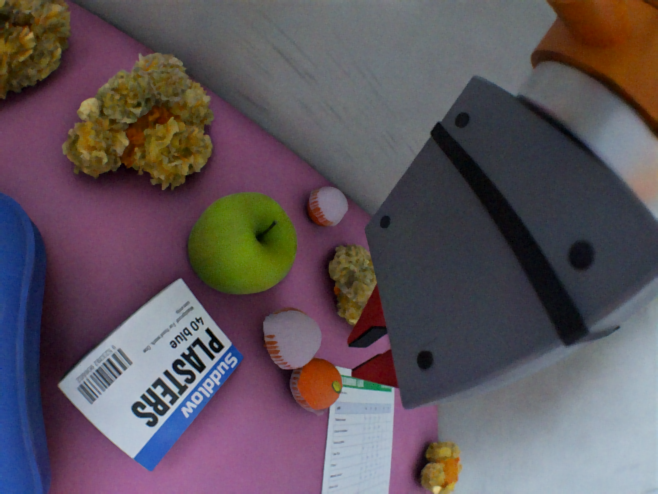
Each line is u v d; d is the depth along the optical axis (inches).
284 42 8.00
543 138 1.99
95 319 4.60
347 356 11.72
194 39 7.39
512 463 14.21
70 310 4.14
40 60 3.06
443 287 3.02
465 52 7.82
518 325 2.00
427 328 3.10
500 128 2.53
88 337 4.33
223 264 6.09
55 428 2.81
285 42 8.00
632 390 9.98
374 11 6.85
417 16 6.84
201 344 5.74
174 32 6.92
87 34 4.80
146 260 6.13
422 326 3.19
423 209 3.68
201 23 6.85
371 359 5.56
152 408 4.24
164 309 5.27
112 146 4.69
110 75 5.75
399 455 12.59
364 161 13.75
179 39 7.25
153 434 3.99
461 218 2.96
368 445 10.73
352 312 11.32
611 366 12.18
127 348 4.30
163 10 5.97
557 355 2.16
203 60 8.29
